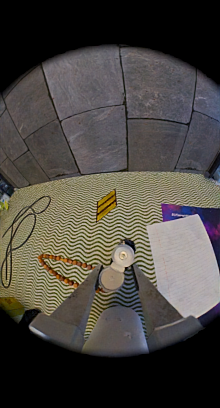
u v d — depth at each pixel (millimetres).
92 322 59
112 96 105
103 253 138
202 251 102
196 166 213
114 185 241
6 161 198
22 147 174
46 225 186
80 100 108
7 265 106
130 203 197
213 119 81
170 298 71
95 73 61
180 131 144
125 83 80
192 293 63
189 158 198
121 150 214
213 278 62
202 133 125
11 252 132
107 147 209
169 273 98
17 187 350
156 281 96
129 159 236
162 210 174
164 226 151
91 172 283
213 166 185
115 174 273
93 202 213
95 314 70
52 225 184
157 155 214
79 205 213
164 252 122
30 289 83
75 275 115
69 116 135
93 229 169
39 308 60
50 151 208
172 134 156
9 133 117
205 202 164
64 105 111
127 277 109
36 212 213
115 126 162
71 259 129
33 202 252
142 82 73
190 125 122
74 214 197
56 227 180
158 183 226
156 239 140
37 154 208
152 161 233
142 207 187
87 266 118
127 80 74
